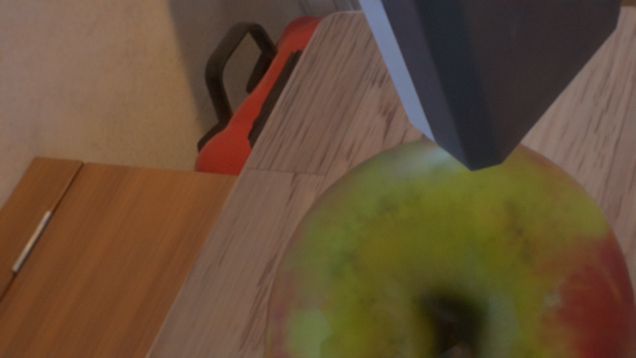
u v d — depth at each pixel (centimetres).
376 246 16.2
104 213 80.3
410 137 27.4
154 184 80.1
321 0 126.0
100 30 96.5
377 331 15.7
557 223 16.1
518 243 15.8
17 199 86.5
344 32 31.6
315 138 28.9
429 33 6.2
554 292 15.6
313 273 16.5
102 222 79.7
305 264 16.7
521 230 15.9
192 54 109.4
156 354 26.0
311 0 126.8
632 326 16.7
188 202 77.0
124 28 99.5
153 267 73.9
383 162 17.4
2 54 85.9
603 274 16.1
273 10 122.6
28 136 89.3
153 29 103.4
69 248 79.3
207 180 77.8
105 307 73.2
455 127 7.4
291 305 16.6
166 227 76.2
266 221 27.5
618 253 16.9
